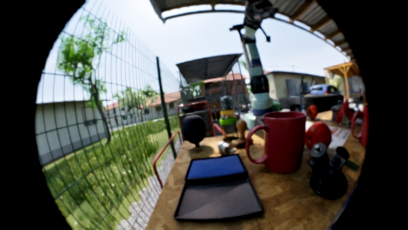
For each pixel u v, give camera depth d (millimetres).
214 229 78
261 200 102
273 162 146
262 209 82
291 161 123
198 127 300
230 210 98
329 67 3868
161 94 1367
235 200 113
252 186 124
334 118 225
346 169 53
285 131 123
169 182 176
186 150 326
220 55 2442
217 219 86
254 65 542
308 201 64
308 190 78
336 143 121
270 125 145
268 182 129
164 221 92
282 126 125
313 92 3802
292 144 119
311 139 141
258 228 65
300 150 118
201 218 89
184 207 113
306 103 895
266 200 98
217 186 148
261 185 128
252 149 250
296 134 115
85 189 760
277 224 60
